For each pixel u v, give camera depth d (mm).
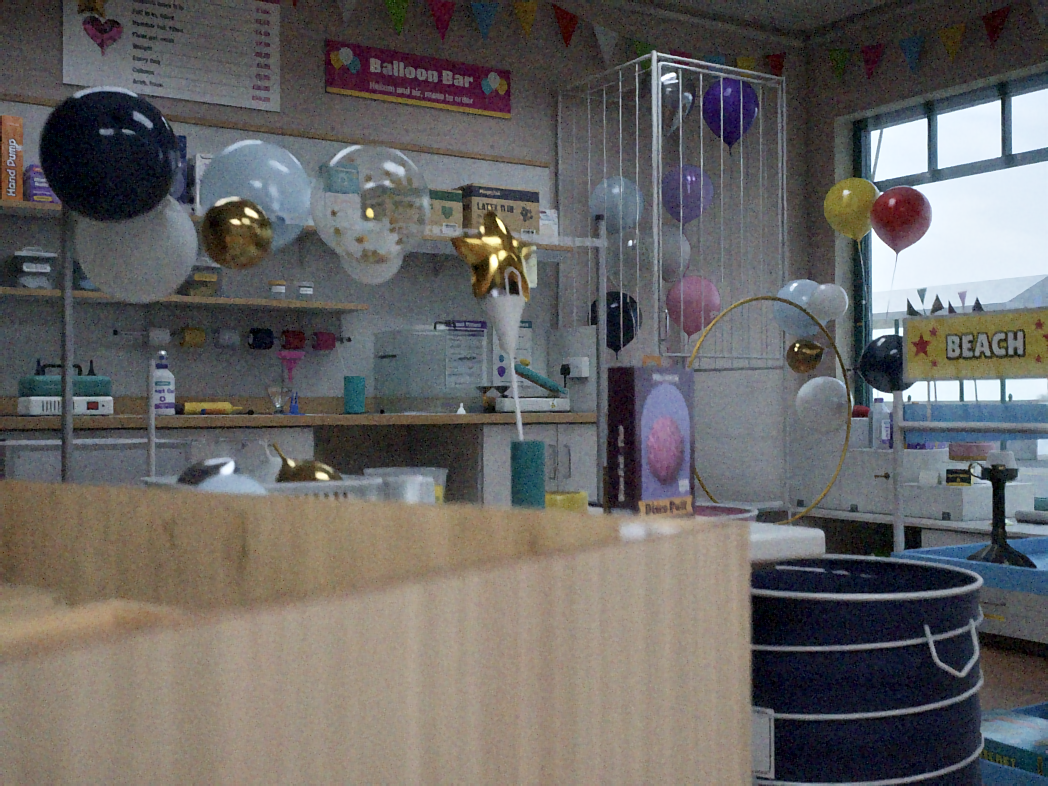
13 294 4210
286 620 445
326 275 5039
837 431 5592
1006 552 2759
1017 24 5485
